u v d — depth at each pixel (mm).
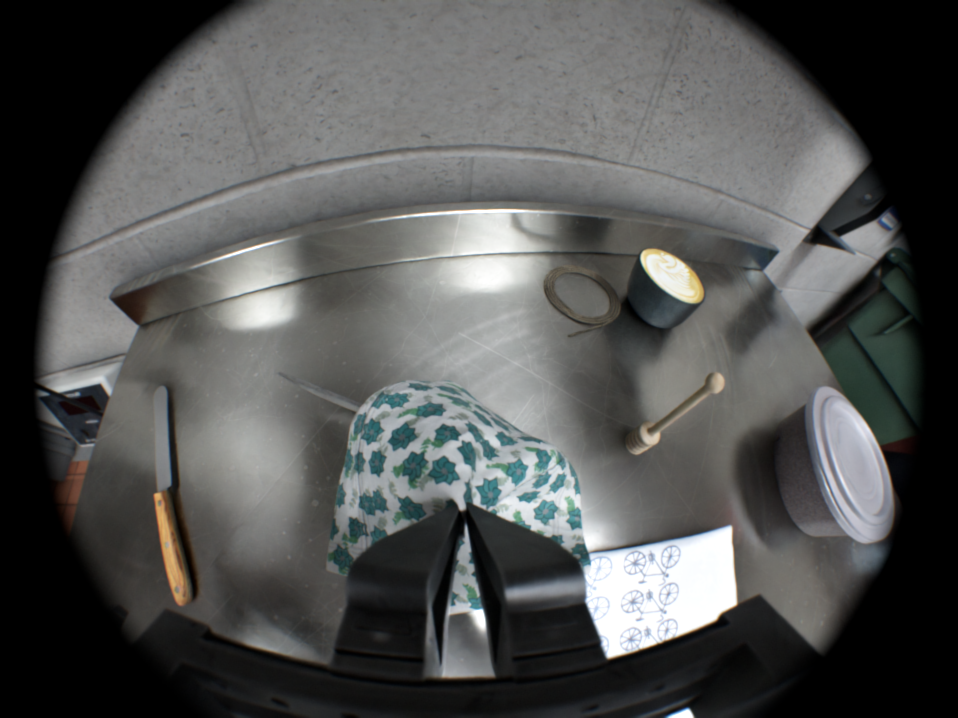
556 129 243
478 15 138
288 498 189
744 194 322
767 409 267
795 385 294
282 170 216
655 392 264
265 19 103
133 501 154
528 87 201
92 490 146
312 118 184
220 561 152
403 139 229
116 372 281
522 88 201
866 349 639
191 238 228
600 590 164
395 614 53
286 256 263
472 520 107
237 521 171
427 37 149
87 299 210
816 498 169
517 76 190
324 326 268
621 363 276
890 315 534
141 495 158
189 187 184
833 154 238
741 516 203
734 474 225
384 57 156
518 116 228
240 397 223
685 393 267
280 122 175
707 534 179
